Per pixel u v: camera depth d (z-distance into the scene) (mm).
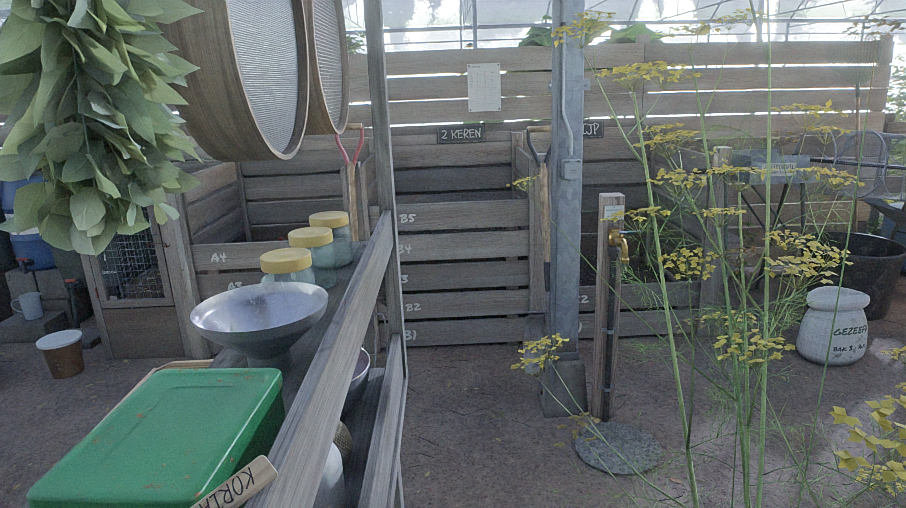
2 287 3514
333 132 824
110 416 396
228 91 443
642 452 2100
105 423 387
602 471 2029
